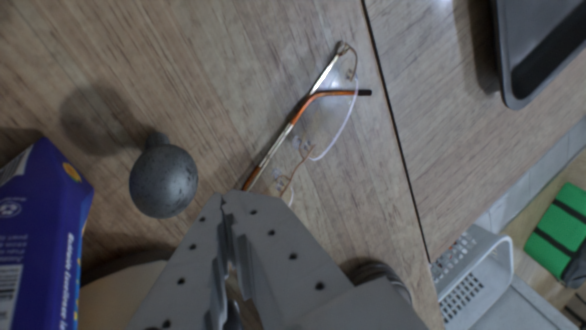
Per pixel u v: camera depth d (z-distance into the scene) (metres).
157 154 0.155
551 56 0.295
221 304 0.090
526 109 0.326
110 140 0.184
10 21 0.150
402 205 0.301
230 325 0.202
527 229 2.403
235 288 0.256
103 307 0.176
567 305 3.258
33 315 0.105
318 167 0.248
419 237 0.328
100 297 0.181
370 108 0.249
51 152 0.162
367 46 0.229
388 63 0.241
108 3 0.162
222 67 0.195
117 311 0.173
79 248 0.140
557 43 0.298
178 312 0.072
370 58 0.234
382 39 0.232
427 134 0.283
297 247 0.083
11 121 0.163
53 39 0.158
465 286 2.136
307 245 0.083
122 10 0.165
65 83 0.166
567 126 0.367
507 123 0.322
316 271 0.076
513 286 2.019
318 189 0.255
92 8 0.160
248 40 0.195
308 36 0.209
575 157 2.317
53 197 0.146
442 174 0.309
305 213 0.258
